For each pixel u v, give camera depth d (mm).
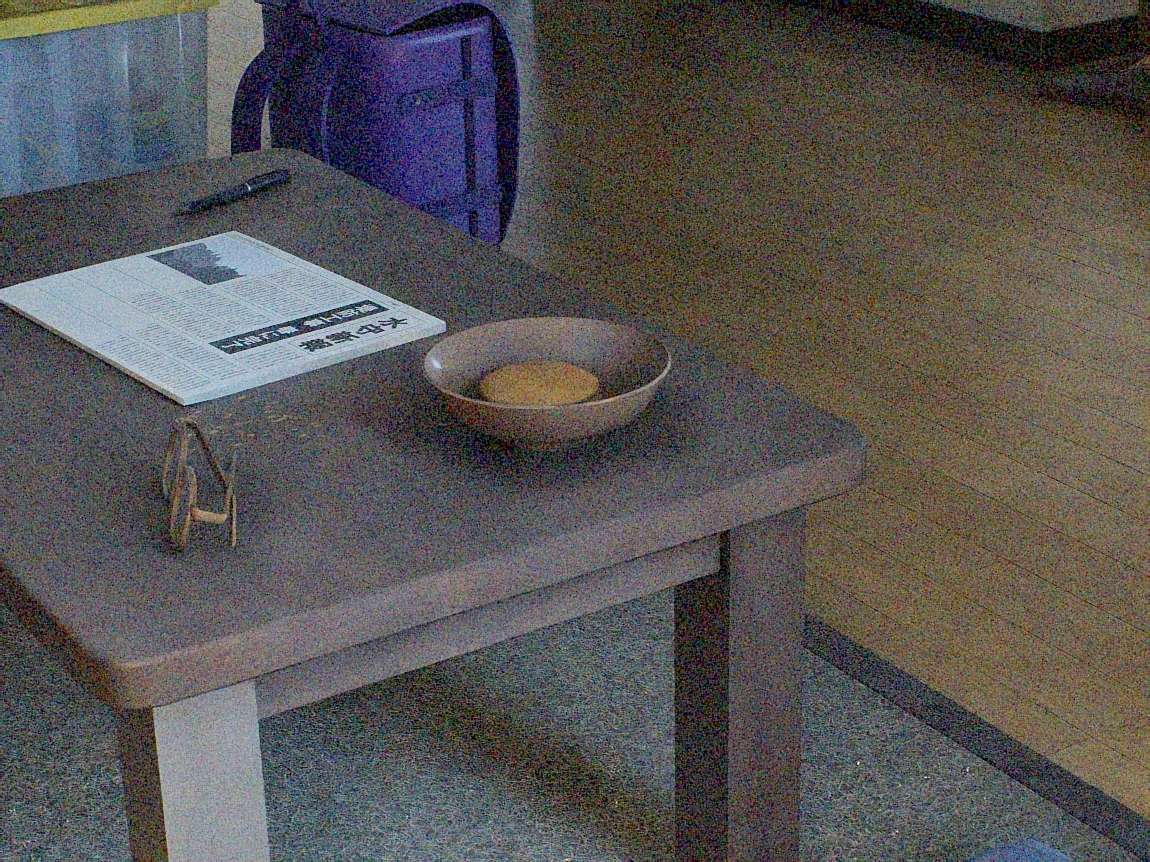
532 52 3681
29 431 1405
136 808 1248
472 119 2570
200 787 1217
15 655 1832
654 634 1841
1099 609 1882
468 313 1582
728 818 1448
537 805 1612
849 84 3453
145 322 1559
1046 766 1645
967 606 1892
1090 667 1793
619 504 1289
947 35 3652
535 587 1254
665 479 1320
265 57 2571
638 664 1796
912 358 2409
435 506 1292
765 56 3624
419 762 1668
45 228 1779
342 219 1784
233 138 2609
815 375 2371
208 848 1233
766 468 1331
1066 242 2749
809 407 1414
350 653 1253
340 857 1557
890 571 1954
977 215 2852
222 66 3639
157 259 1684
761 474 1324
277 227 1769
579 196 2961
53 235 1763
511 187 2657
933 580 1936
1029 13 3497
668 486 1310
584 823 1589
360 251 1711
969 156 3090
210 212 1808
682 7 3957
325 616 1182
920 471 2143
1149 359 2392
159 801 1211
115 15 2930
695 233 2810
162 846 1224
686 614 1433
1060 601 1896
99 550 1249
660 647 1821
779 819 1475
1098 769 1655
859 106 3337
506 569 1238
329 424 1405
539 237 2809
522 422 1314
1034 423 2242
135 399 1450
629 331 1418
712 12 3917
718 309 2559
